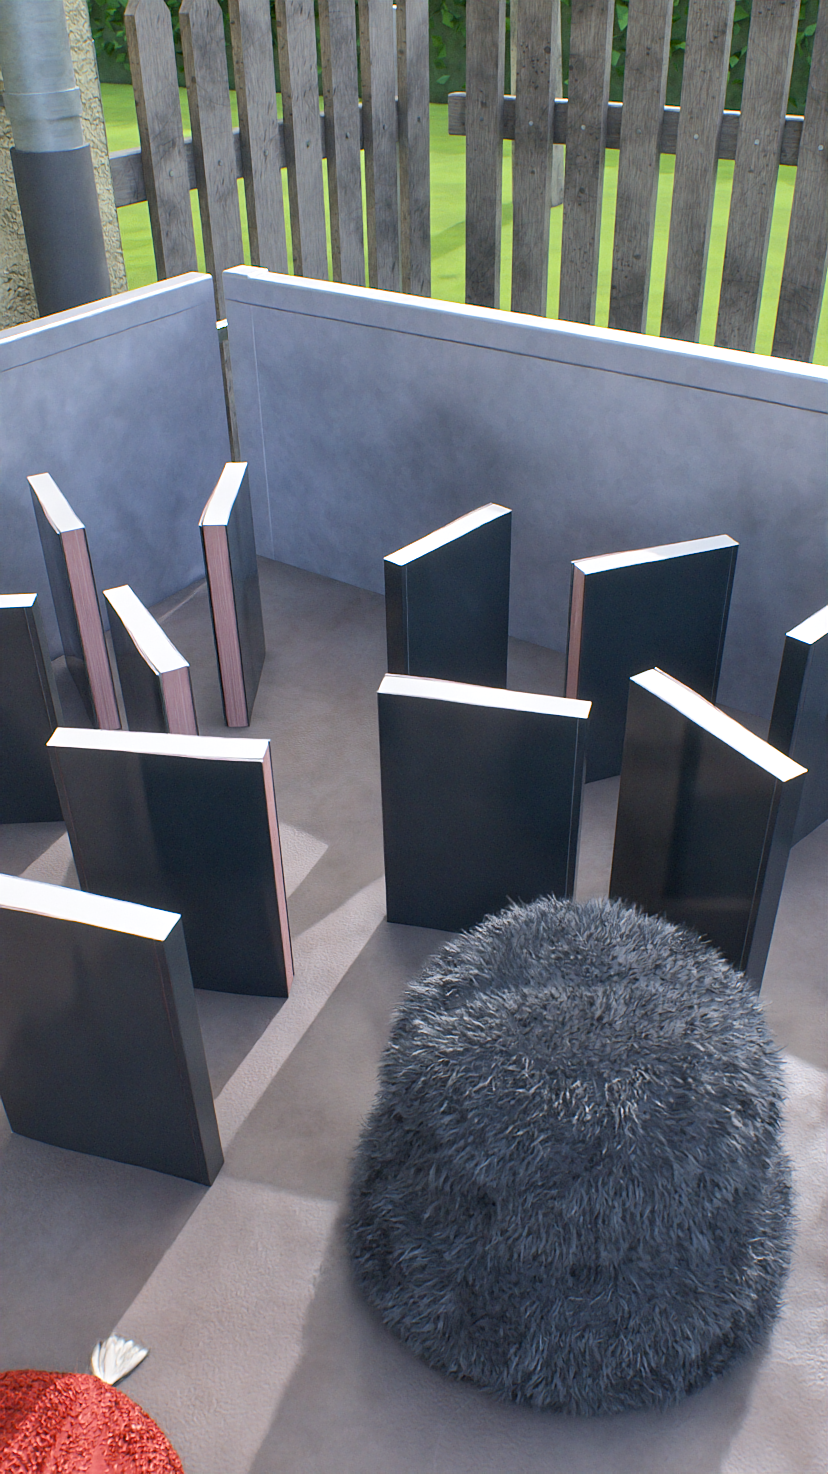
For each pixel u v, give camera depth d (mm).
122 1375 639
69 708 1189
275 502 1405
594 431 1111
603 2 1931
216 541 1045
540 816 833
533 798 826
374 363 1222
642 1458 601
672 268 2081
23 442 1150
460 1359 621
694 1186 570
